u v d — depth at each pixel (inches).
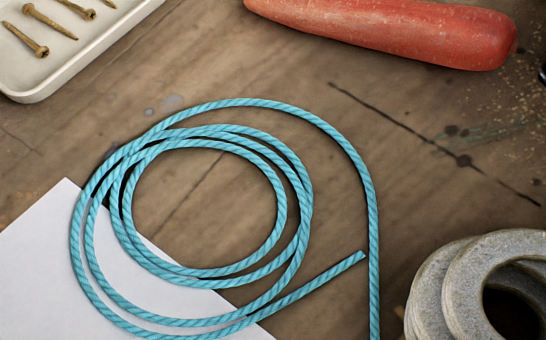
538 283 15.25
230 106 17.96
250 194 17.02
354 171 17.22
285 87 18.16
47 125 17.82
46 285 16.18
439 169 17.21
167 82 18.26
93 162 17.40
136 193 17.07
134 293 16.08
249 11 19.09
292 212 16.83
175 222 16.77
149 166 17.34
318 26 17.90
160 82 18.26
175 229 16.70
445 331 14.05
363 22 17.44
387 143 17.50
